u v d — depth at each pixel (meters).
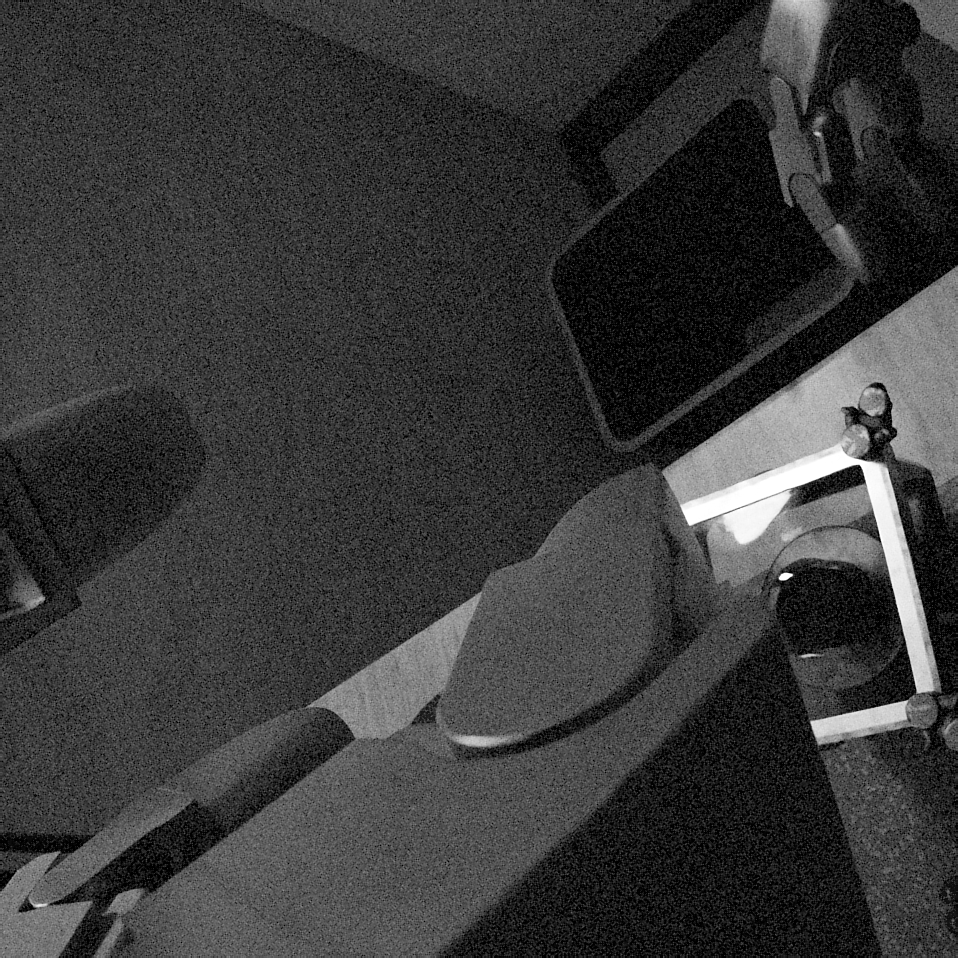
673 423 0.948
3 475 0.122
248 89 1.035
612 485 0.095
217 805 0.138
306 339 0.898
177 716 0.645
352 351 0.928
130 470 0.134
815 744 0.055
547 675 0.059
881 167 0.445
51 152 0.815
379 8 1.169
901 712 0.270
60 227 0.782
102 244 0.802
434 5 1.185
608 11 1.255
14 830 0.543
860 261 0.423
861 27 0.370
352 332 0.941
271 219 0.950
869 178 1.151
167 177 0.889
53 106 0.843
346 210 1.032
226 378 0.816
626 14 1.266
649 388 1.087
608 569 0.070
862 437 0.277
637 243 1.081
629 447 0.984
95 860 0.129
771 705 0.053
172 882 0.054
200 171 0.922
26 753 0.570
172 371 0.784
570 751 0.050
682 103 1.381
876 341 0.369
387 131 1.162
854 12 0.361
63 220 0.788
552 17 1.245
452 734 0.057
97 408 0.134
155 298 0.810
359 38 1.204
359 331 0.948
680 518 0.084
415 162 1.164
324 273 0.959
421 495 0.890
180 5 1.038
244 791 0.140
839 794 0.365
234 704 0.675
